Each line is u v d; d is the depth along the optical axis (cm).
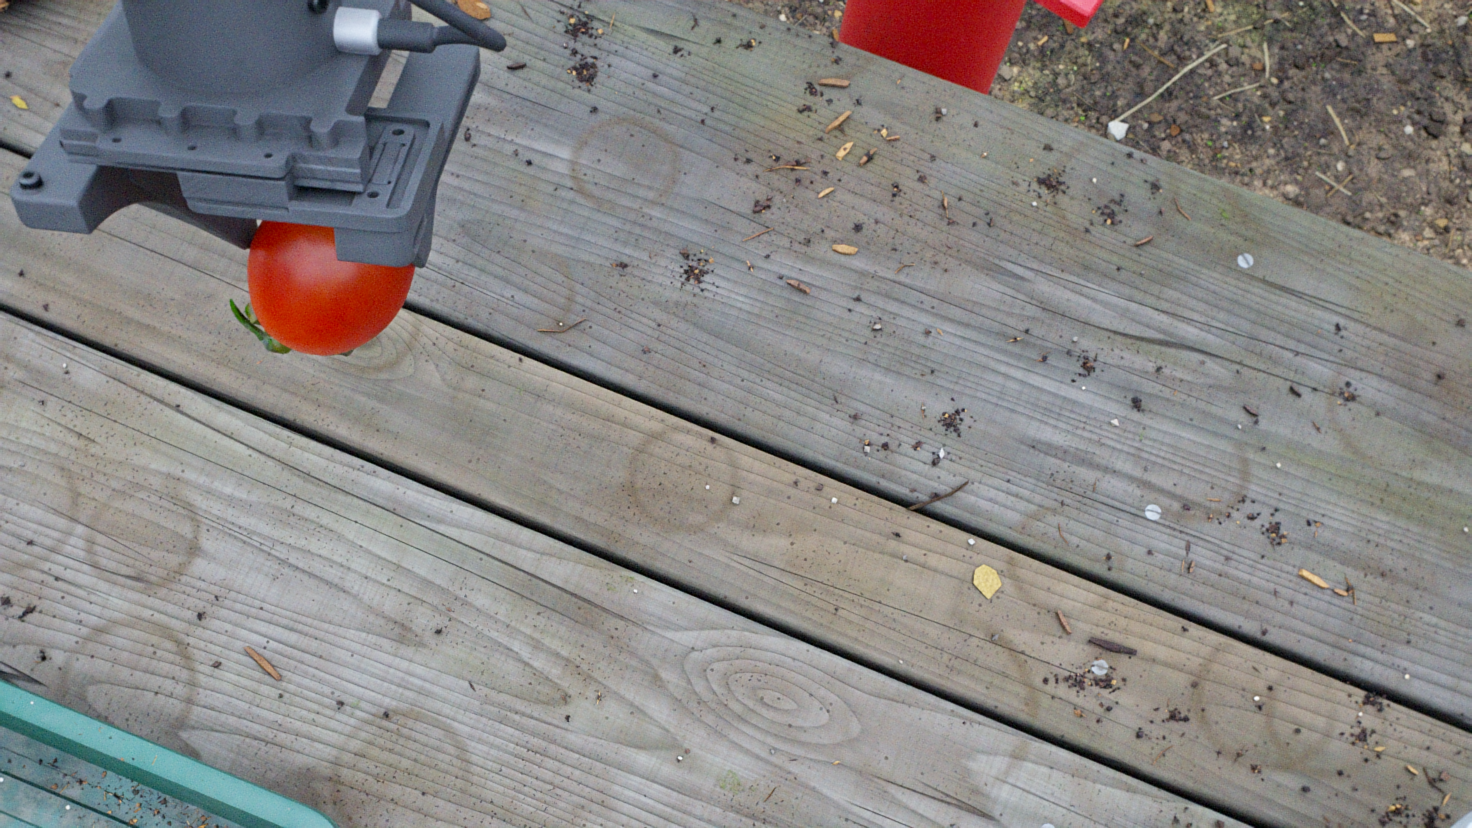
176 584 61.2
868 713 59.4
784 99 66.1
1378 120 154.4
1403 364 62.5
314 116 32.9
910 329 63.3
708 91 66.3
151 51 33.3
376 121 36.3
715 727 59.4
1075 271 63.8
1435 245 150.8
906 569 60.8
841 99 66.0
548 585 60.9
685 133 65.8
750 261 64.2
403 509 61.8
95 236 65.1
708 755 59.1
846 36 89.1
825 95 66.1
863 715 59.4
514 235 64.7
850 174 65.1
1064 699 59.4
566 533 61.6
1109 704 59.3
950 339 63.2
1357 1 157.8
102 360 63.7
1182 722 59.0
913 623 60.2
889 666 60.0
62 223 34.9
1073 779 58.6
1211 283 63.6
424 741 59.4
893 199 64.8
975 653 59.9
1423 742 58.7
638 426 62.5
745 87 66.3
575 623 60.5
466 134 65.9
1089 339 63.1
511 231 64.8
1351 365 62.6
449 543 61.4
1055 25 157.9
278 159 32.7
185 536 61.7
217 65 32.9
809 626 60.3
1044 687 59.5
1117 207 64.5
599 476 62.0
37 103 66.8
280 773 59.2
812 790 58.7
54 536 61.8
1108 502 61.3
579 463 62.2
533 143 65.8
